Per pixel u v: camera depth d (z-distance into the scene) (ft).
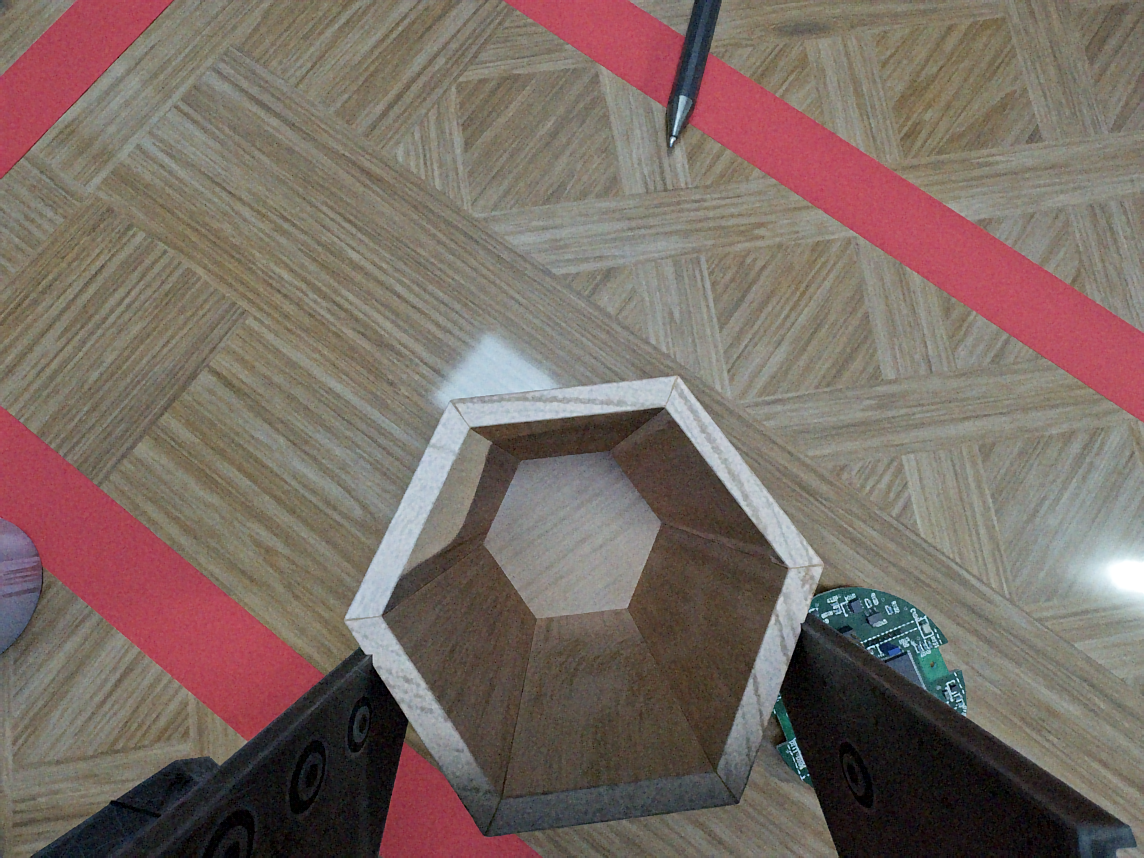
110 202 0.732
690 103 0.723
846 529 0.683
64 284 0.714
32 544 0.662
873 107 0.771
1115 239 0.747
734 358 0.713
